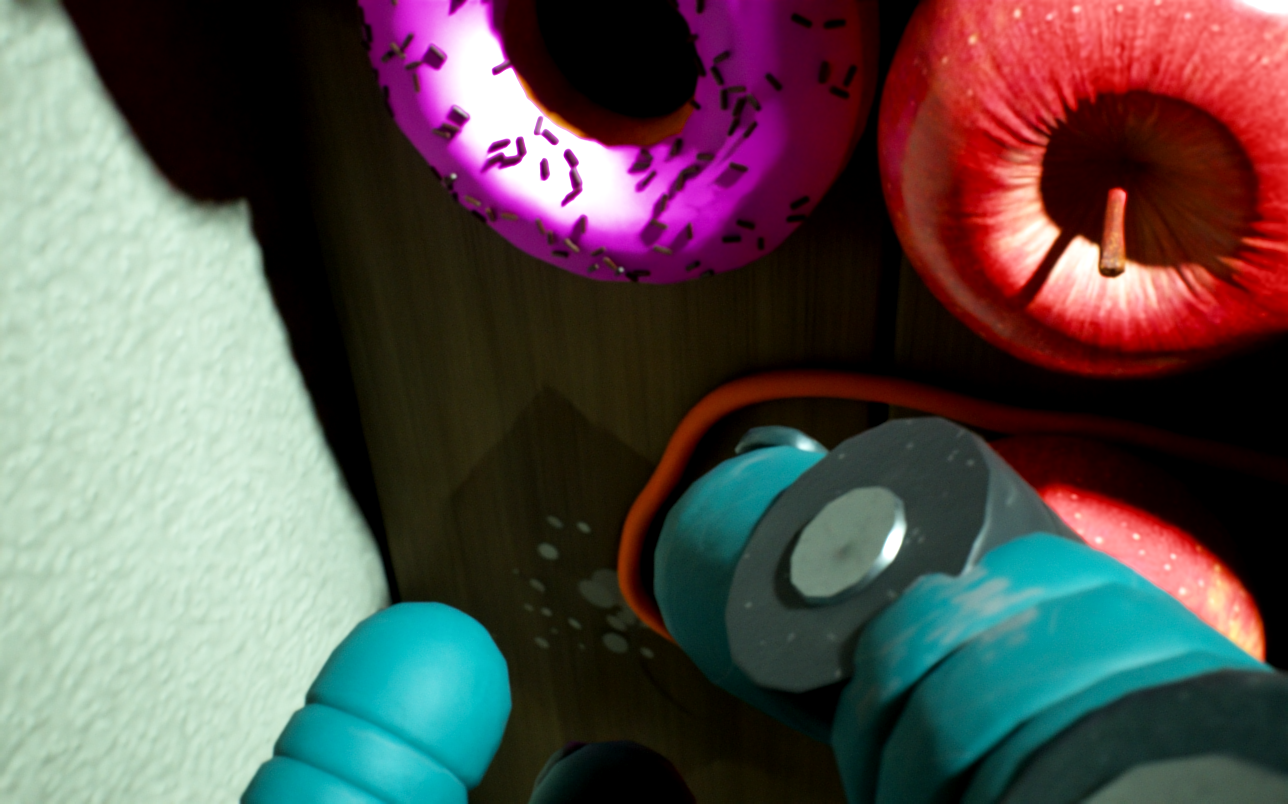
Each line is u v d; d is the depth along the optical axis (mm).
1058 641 66
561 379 353
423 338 362
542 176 276
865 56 247
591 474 371
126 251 296
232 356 337
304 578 388
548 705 442
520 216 282
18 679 289
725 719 415
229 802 373
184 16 302
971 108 199
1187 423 297
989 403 307
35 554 286
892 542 79
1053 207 210
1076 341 214
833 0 237
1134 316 208
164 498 322
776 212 263
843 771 75
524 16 271
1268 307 203
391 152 328
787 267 308
